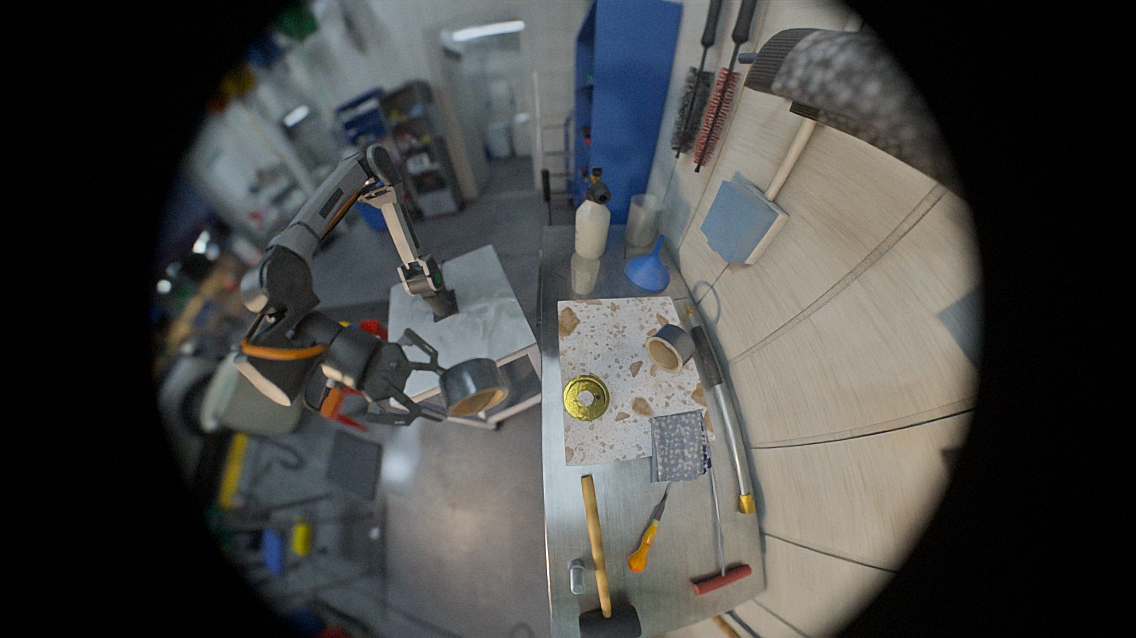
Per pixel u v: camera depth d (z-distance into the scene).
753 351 0.327
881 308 0.100
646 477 0.304
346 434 0.969
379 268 1.968
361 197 0.260
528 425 1.124
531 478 0.955
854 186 0.106
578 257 0.622
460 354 0.473
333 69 0.770
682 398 0.382
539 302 0.580
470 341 0.493
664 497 0.276
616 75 0.402
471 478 0.936
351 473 0.830
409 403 0.213
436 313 0.518
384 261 2.036
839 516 0.093
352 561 0.498
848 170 0.107
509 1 0.781
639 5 0.223
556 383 0.412
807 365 0.205
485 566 0.653
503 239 2.110
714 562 0.194
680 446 0.322
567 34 1.103
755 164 0.253
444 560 0.643
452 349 0.480
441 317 0.528
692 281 0.532
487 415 1.151
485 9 0.810
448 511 0.814
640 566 0.196
